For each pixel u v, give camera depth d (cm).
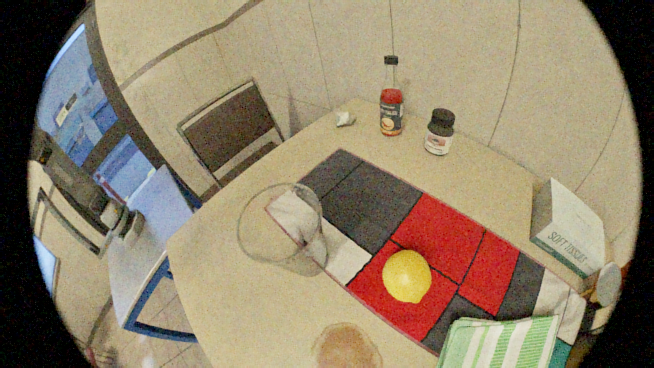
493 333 13.1
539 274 15.8
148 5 34.5
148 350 49.4
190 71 88.2
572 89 11.4
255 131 74.5
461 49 27.8
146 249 38.5
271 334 20.0
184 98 94.7
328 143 45.5
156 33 53.5
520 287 16.3
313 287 24.5
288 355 17.8
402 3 28.3
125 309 22.8
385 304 21.3
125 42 38.3
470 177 32.1
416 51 36.0
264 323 21.2
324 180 37.6
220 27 84.7
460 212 27.8
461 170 33.6
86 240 22.5
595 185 12.2
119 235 37.6
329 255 26.4
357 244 27.9
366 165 38.5
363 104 56.3
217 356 16.8
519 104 24.8
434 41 30.9
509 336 11.5
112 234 35.1
